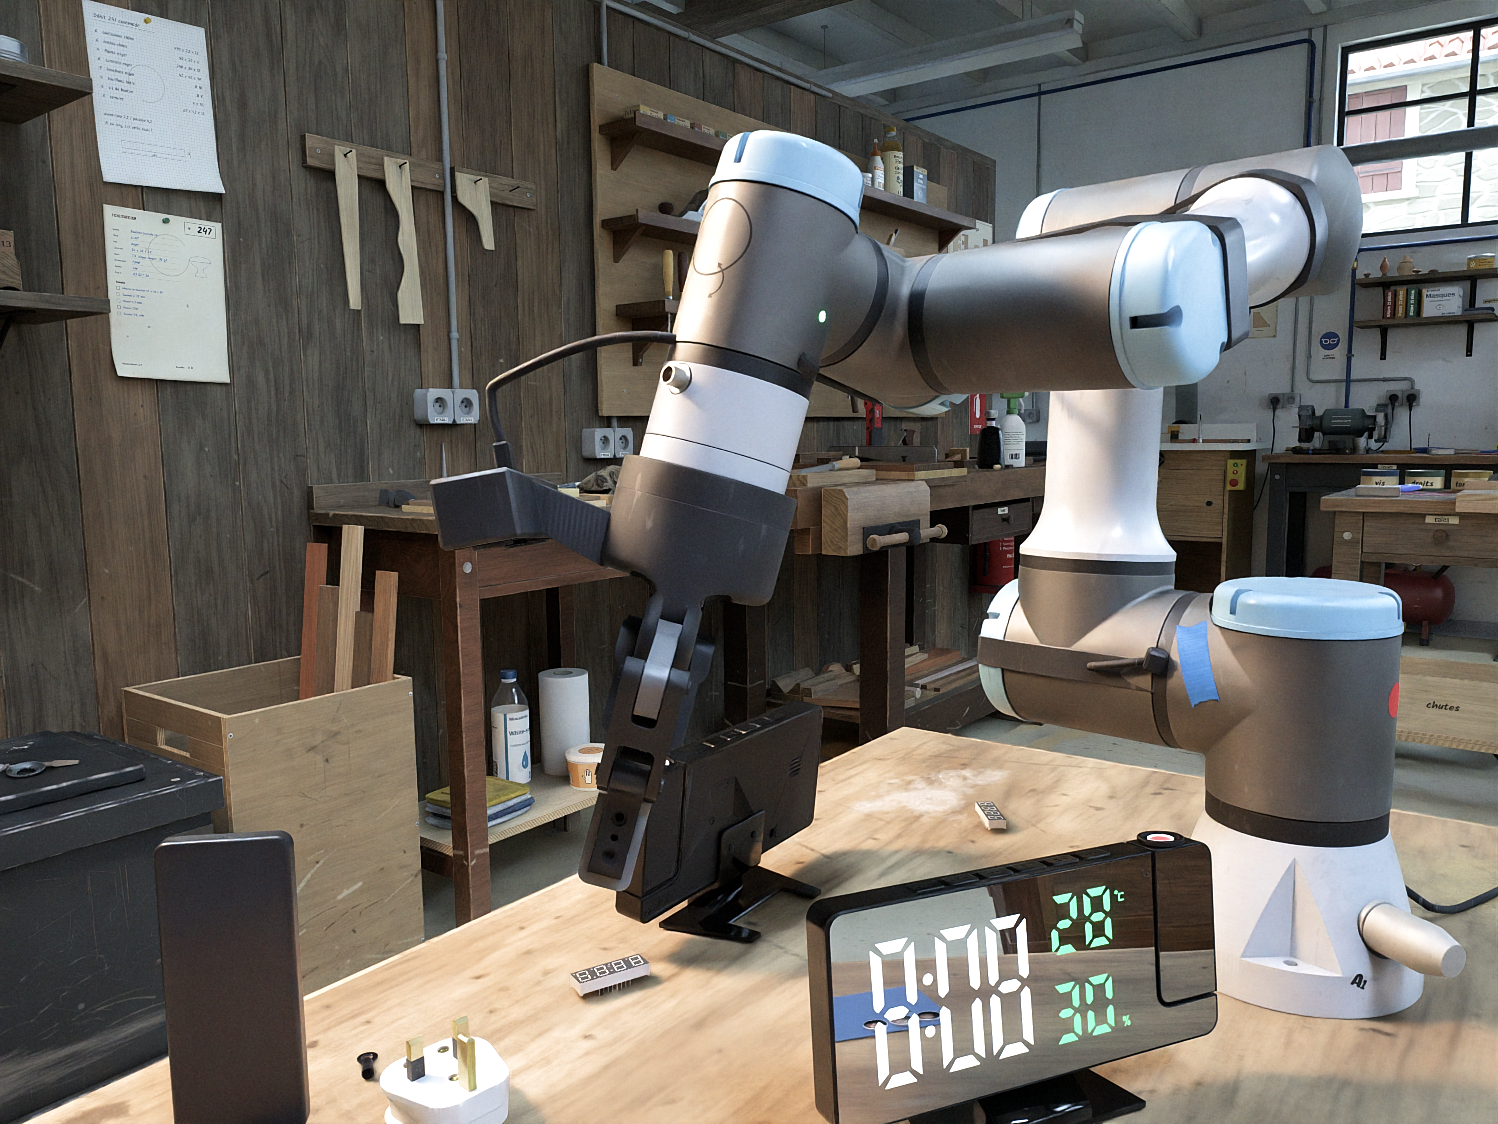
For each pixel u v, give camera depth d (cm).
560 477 276.3
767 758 69.5
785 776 71.9
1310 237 53.9
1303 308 542.0
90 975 151.6
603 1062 51.8
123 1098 49.5
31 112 174.8
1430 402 514.2
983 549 464.4
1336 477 489.3
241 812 178.5
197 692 206.9
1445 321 493.0
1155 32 569.8
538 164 269.4
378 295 236.7
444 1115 45.2
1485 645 494.5
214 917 45.2
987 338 45.7
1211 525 524.8
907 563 395.1
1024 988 45.3
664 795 60.6
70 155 187.9
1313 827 55.8
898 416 407.8
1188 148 566.1
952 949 44.0
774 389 44.1
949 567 456.9
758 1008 56.5
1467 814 282.5
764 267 43.5
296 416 223.6
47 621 189.7
